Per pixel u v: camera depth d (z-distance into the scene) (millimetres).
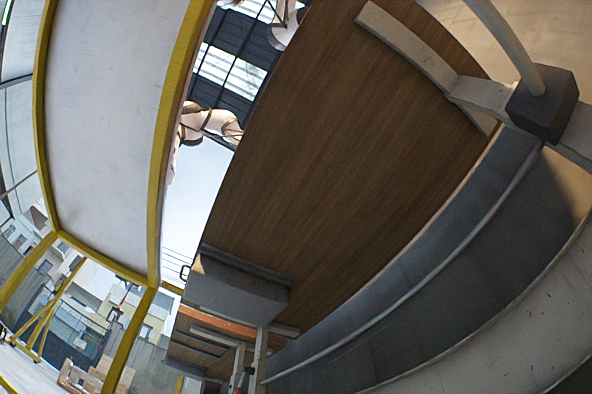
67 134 315
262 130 468
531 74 141
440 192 538
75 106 290
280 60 399
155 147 312
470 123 443
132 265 489
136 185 372
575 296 94
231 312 661
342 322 759
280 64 403
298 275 685
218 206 562
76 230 443
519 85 185
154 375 4185
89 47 241
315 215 572
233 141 953
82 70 259
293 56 395
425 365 222
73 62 248
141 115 309
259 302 624
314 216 573
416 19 344
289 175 519
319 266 664
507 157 421
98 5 207
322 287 716
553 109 133
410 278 586
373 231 598
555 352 85
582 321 72
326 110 447
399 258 667
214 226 594
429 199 548
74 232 447
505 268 335
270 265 663
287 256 643
